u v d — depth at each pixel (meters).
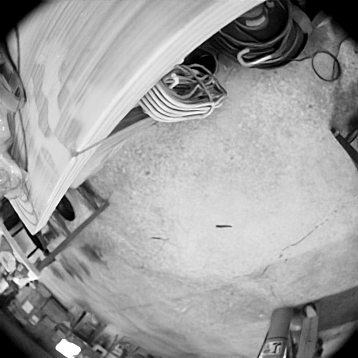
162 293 2.140
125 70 0.105
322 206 1.000
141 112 0.448
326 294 1.269
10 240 0.981
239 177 1.145
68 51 0.110
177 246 1.625
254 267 1.423
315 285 1.274
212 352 2.829
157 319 2.684
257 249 1.333
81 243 2.349
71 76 0.120
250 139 1.018
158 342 3.552
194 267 1.678
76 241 2.391
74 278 3.346
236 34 0.717
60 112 0.140
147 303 2.468
